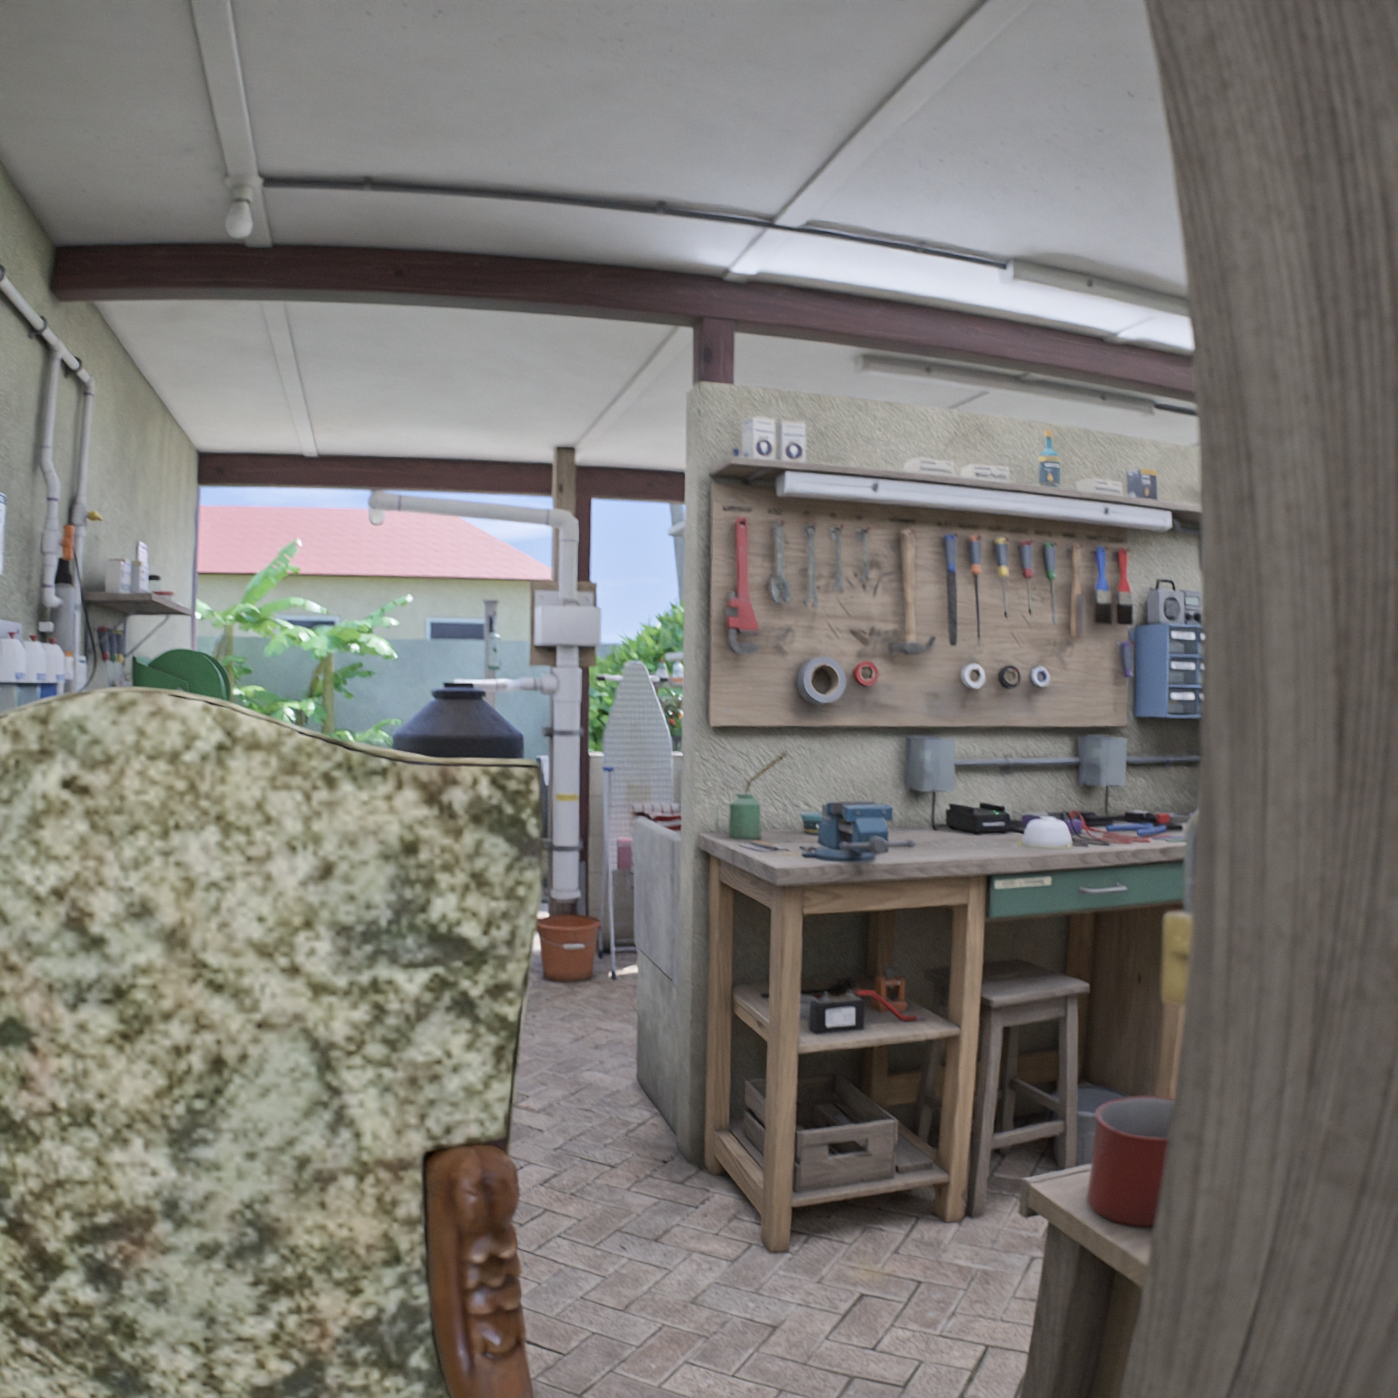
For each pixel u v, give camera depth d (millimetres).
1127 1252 678
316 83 1721
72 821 772
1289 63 281
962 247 2484
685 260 2648
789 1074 2265
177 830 797
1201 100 326
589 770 5269
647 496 5330
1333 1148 278
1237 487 332
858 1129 2351
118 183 2023
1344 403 283
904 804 2909
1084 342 3053
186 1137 757
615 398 4006
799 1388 1736
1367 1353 245
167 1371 718
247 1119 775
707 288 2742
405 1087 824
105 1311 711
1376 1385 238
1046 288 2586
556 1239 2326
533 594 4782
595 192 2249
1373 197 259
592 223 2419
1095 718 3023
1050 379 3551
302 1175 783
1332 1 256
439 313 3035
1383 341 264
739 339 3286
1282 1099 302
